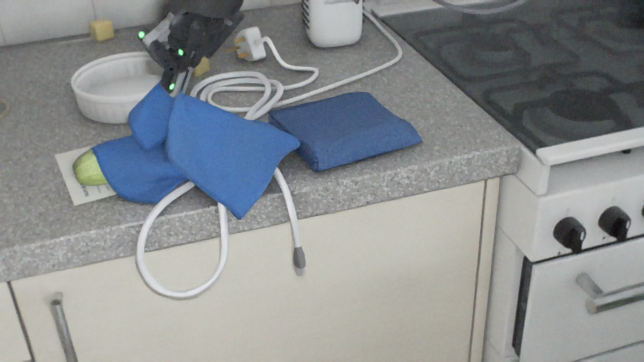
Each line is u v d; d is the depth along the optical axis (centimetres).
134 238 81.7
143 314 91.9
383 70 111.8
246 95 106.3
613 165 97.4
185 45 75.8
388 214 96.2
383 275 101.0
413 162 89.5
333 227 94.5
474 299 109.4
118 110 99.0
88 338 91.1
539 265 96.5
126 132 98.3
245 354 100.2
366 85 107.7
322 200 87.0
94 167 84.2
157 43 71.8
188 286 92.0
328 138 89.2
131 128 84.2
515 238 99.1
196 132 82.5
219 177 82.7
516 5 55.7
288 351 102.3
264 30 127.1
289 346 101.9
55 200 85.2
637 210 97.8
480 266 105.8
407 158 90.3
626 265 101.5
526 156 92.5
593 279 100.8
